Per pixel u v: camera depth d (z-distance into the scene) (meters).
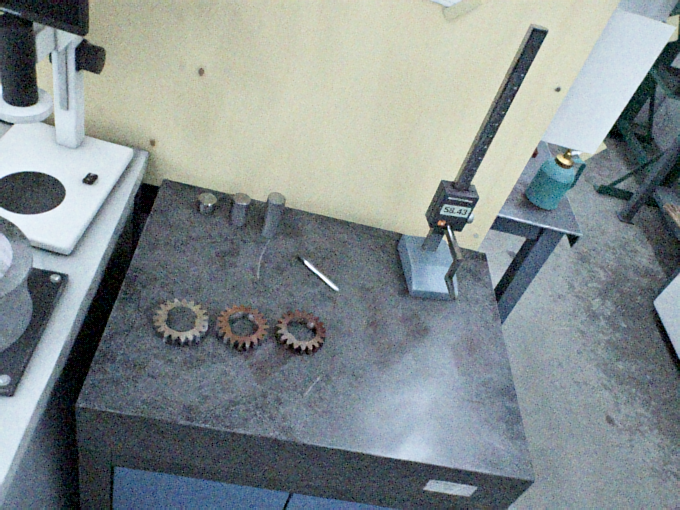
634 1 3.595
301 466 0.825
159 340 0.834
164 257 0.942
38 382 0.767
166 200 1.032
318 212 1.238
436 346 0.965
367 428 0.826
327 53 1.010
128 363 0.797
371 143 1.125
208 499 0.944
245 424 0.781
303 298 0.960
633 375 2.388
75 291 0.878
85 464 0.870
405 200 1.212
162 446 0.798
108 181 1.020
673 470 2.107
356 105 1.073
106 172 1.034
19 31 0.763
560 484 1.941
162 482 0.910
